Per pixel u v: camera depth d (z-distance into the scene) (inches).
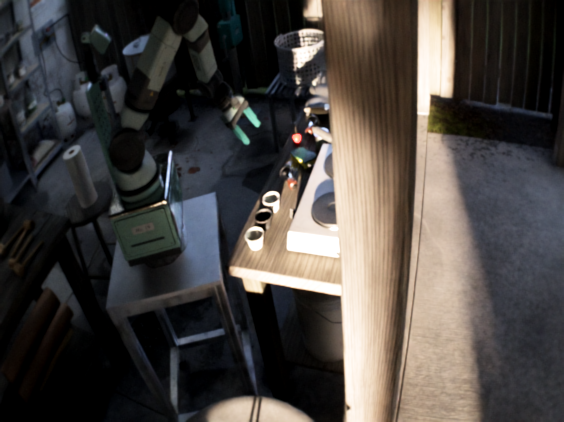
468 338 76.08
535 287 80.62
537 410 60.90
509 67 124.32
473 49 126.39
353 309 34.77
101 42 43.60
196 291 51.78
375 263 31.23
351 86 24.39
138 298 50.92
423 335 78.73
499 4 114.24
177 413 67.14
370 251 30.76
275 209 60.38
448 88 137.11
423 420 66.33
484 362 71.53
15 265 56.52
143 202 48.22
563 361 65.91
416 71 23.82
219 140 141.91
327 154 63.56
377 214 28.77
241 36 137.88
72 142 163.67
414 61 22.40
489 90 131.59
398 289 31.90
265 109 152.86
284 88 122.16
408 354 76.39
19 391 63.78
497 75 127.58
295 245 53.56
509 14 114.52
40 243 61.32
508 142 119.50
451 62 131.77
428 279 88.29
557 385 62.78
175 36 43.28
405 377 73.08
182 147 142.61
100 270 104.43
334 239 50.94
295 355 70.88
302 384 75.53
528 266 85.11
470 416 64.61
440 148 121.52
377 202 28.24
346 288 33.67
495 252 90.06
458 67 131.73
